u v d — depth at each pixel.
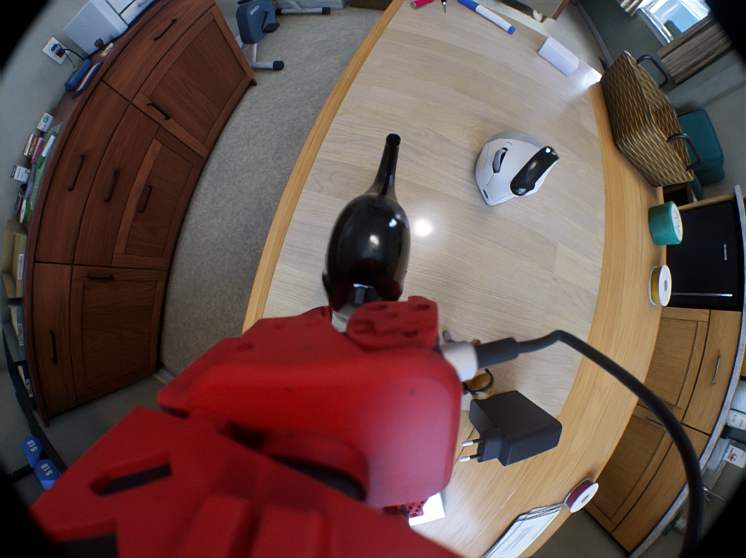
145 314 0.744
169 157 0.667
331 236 0.095
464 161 0.219
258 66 0.959
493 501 0.205
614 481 0.419
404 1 0.233
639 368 0.220
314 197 0.213
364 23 1.035
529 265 0.216
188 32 0.400
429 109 0.221
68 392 0.283
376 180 0.131
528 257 0.216
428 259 0.213
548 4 0.865
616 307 0.222
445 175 0.217
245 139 0.975
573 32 1.147
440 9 0.234
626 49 0.795
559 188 0.222
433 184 0.216
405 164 0.217
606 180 0.230
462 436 0.209
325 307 0.120
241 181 0.966
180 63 0.470
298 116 0.987
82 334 0.392
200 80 0.614
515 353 0.053
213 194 0.959
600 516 0.350
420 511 0.169
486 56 0.229
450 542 0.199
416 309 0.054
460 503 0.204
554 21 1.140
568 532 0.366
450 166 0.218
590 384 0.216
